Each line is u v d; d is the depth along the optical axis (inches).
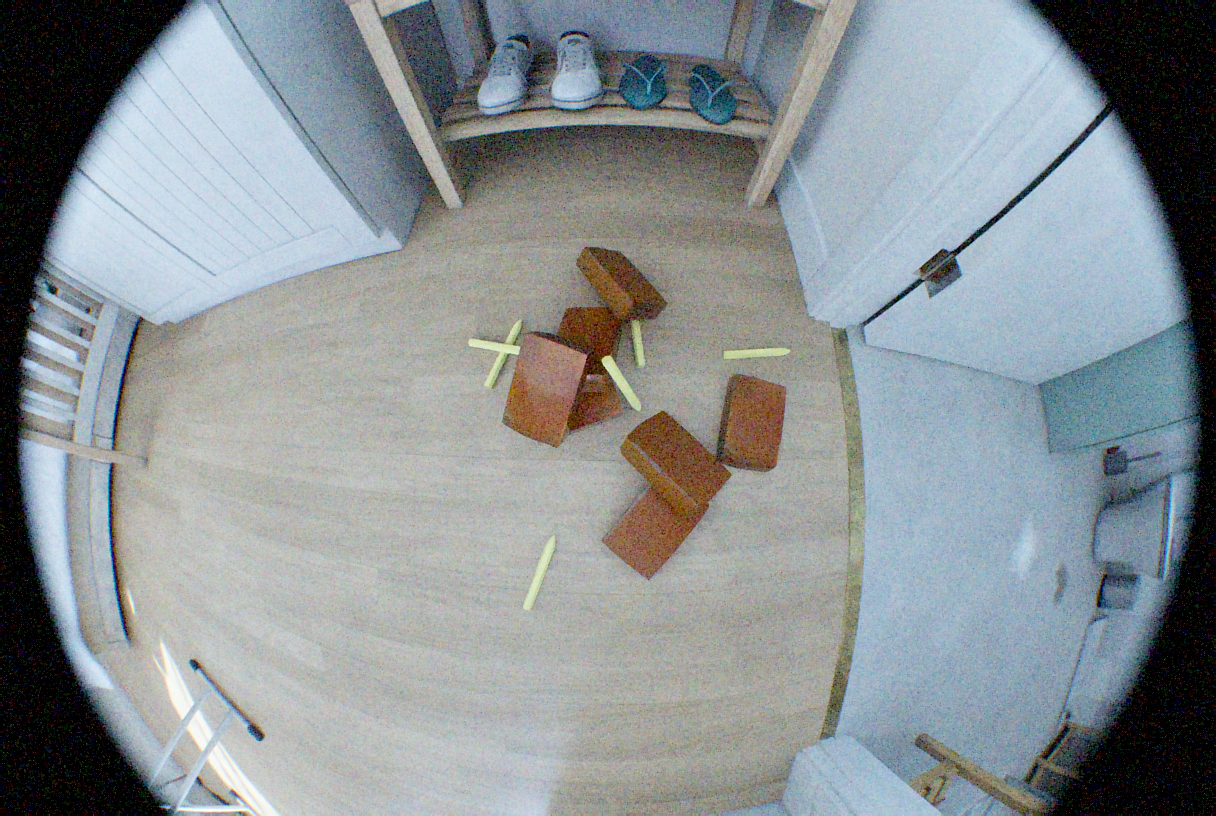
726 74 20.36
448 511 19.91
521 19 18.39
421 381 21.50
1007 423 20.84
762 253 23.40
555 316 22.28
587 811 15.34
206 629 16.51
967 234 10.33
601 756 16.62
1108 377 10.55
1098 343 9.48
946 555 18.78
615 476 20.35
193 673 14.63
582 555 19.48
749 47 20.49
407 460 20.50
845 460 20.43
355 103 12.87
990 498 19.50
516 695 17.60
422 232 24.00
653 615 18.76
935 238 11.10
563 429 17.75
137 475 19.42
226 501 19.54
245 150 8.81
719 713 17.25
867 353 21.92
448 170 20.50
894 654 17.42
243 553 18.70
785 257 23.38
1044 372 17.87
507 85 17.17
